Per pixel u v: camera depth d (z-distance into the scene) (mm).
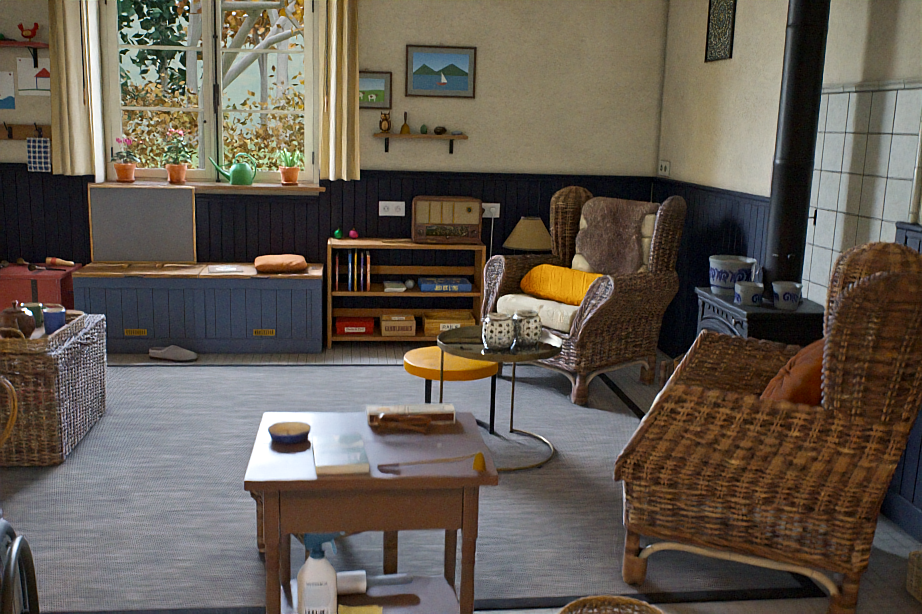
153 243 5078
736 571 2674
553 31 5296
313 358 4967
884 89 3146
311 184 5498
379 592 2185
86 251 5223
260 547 2702
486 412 4101
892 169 3102
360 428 2091
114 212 5013
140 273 4864
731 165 4449
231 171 5295
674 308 5167
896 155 3079
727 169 4496
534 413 4106
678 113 5175
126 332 4934
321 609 2000
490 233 5476
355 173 5278
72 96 4865
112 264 5131
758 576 2647
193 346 4982
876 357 2181
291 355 5016
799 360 2646
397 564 2662
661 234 4367
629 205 4695
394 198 5366
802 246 3415
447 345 3481
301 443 1982
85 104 4936
